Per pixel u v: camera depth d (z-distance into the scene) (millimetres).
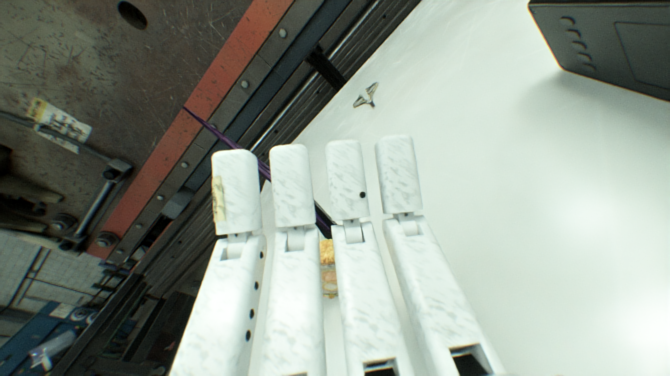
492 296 102
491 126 162
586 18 98
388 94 354
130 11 954
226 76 1057
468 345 51
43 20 884
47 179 1209
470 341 50
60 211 1315
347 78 1027
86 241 1446
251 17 954
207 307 57
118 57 973
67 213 1327
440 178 168
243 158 75
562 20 110
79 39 926
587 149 109
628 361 68
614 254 83
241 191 73
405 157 78
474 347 52
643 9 76
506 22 229
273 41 1011
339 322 156
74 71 979
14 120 1023
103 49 952
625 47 93
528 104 150
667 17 72
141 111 1093
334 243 72
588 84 128
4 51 918
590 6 92
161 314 2837
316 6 965
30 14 871
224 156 74
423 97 263
